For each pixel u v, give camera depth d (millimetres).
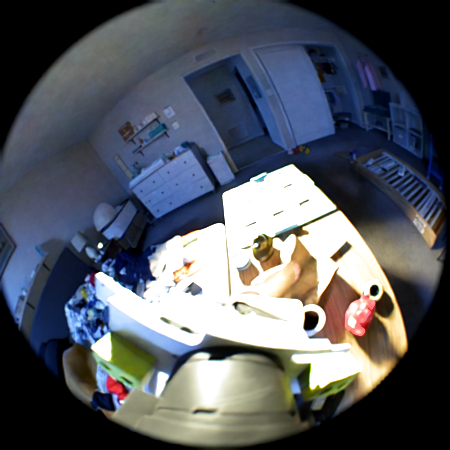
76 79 492
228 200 783
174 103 1977
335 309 243
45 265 895
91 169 2127
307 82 1642
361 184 1189
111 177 2618
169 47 995
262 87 1817
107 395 228
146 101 1880
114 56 598
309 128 2239
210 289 649
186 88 1822
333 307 250
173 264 856
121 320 54
